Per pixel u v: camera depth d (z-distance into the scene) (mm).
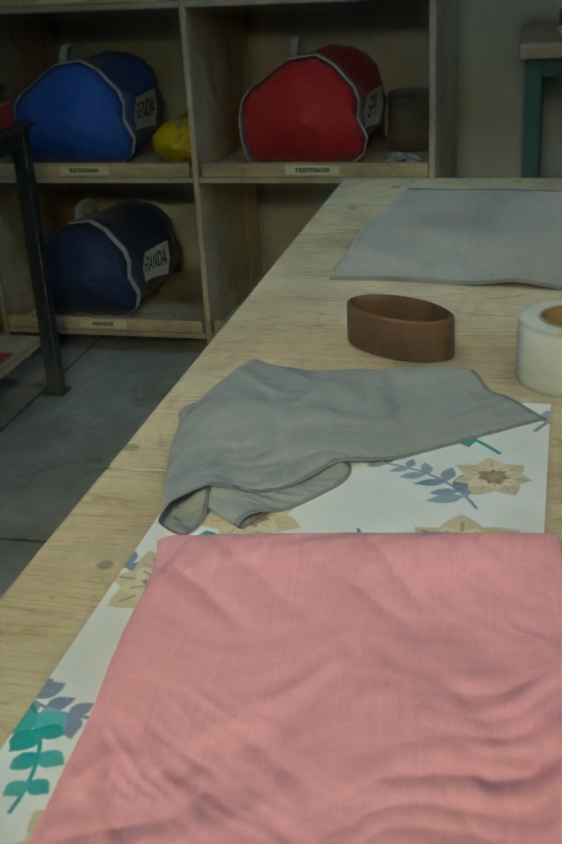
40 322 3153
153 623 562
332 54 3308
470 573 592
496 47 3470
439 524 673
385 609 573
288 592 595
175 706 516
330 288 1112
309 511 696
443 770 453
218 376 915
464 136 3604
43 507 2617
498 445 766
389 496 708
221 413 784
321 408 785
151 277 3658
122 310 3567
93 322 3495
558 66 2935
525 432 782
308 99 3125
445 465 743
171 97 3778
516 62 3474
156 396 3190
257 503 692
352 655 527
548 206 1353
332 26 3559
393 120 3379
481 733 482
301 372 864
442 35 3049
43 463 2831
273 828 440
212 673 537
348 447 747
